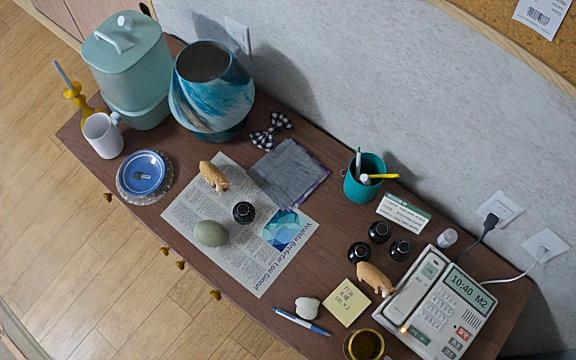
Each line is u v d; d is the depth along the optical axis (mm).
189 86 814
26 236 1767
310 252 923
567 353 993
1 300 1633
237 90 860
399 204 891
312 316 853
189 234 942
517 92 555
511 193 733
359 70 783
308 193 971
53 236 1768
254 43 955
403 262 909
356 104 878
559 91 494
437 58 623
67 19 2059
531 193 690
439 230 937
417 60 657
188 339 1593
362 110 880
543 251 751
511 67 530
